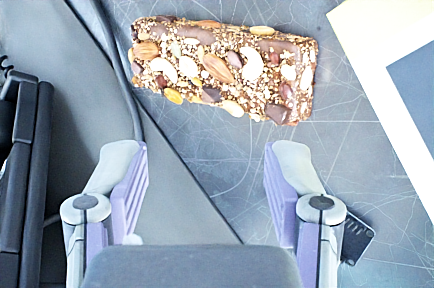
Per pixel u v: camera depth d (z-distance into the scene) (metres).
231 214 0.302
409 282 0.243
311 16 0.236
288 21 0.244
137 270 0.051
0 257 0.264
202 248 0.055
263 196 0.283
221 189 0.301
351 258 0.255
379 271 0.252
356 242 0.250
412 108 0.215
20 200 0.290
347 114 0.239
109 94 0.334
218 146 0.293
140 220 0.351
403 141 0.221
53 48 0.357
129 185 0.132
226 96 0.256
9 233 0.274
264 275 0.050
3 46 0.394
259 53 0.238
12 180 0.295
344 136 0.243
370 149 0.237
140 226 0.353
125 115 0.330
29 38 0.371
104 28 0.313
